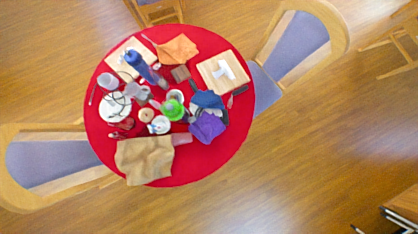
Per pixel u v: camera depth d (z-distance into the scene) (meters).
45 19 1.907
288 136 1.464
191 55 0.851
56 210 1.364
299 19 0.736
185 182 0.690
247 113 0.761
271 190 1.353
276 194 1.344
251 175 1.388
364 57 1.648
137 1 1.334
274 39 1.737
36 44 1.817
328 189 1.341
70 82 1.678
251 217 1.305
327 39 0.696
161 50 0.853
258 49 1.061
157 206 1.348
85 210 1.357
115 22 1.864
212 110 0.698
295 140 1.453
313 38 0.728
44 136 1.535
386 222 1.267
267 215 1.306
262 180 1.375
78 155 0.794
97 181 0.808
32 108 1.615
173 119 0.538
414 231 1.044
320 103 1.536
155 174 0.688
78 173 1.437
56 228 1.328
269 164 1.407
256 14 1.831
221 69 0.768
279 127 1.488
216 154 0.716
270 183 1.367
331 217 1.288
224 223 1.300
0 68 1.749
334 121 1.487
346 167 1.381
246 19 1.817
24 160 0.602
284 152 1.429
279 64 0.971
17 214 1.365
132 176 0.625
